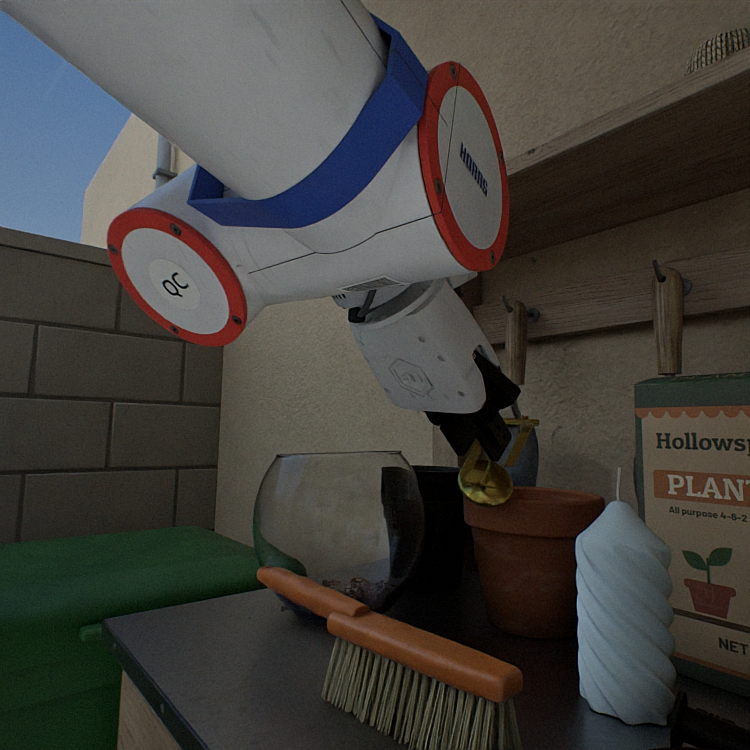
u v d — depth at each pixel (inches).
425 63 43.35
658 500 19.36
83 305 60.46
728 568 17.50
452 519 27.35
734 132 20.02
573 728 14.90
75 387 59.35
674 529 18.87
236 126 6.02
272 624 22.41
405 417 41.67
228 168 6.70
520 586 21.40
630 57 29.68
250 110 5.88
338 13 5.94
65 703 25.14
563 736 14.49
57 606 24.98
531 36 35.17
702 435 18.41
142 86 5.56
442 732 14.32
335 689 16.14
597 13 31.51
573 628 21.65
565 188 24.75
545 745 14.06
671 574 18.82
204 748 13.79
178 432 66.15
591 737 14.48
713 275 24.34
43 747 24.59
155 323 65.35
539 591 21.18
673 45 27.89
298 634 21.36
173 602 27.69
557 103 33.15
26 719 24.17
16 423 55.68
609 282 28.19
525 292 33.82
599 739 14.39
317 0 5.67
